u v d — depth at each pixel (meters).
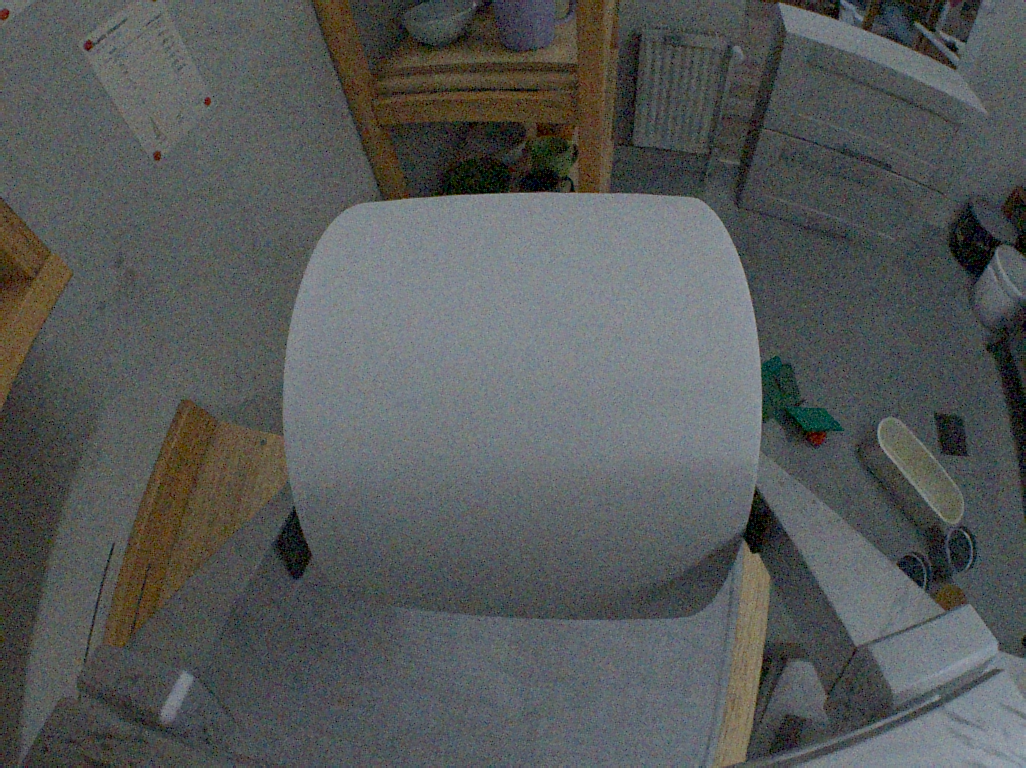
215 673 0.063
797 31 1.035
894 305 1.420
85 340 0.302
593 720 0.306
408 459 0.091
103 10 0.219
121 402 0.350
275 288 0.564
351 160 0.680
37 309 0.145
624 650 0.330
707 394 0.085
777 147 1.401
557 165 0.912
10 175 0.198
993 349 1.278
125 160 0.304
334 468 0.093
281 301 0.580
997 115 1.016
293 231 0.578
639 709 0.306
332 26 0.508
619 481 0.087
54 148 0.230
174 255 0.391
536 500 0.090
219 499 0.424
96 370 0.318
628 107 1.648
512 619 0.351
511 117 0.620
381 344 0.092
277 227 0.544
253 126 0.456
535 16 0.542
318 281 0.099
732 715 0.294
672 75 1.389
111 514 0.339
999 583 0.904
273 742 0.308
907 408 1.235
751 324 0.086
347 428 0.092
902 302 1.423
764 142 1.409
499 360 0.089
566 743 0.299
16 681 0.201
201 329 0.446
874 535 1.077
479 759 0.298
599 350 0.088
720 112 1.509
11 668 0.200
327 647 0.349
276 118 0.490
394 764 0.299
